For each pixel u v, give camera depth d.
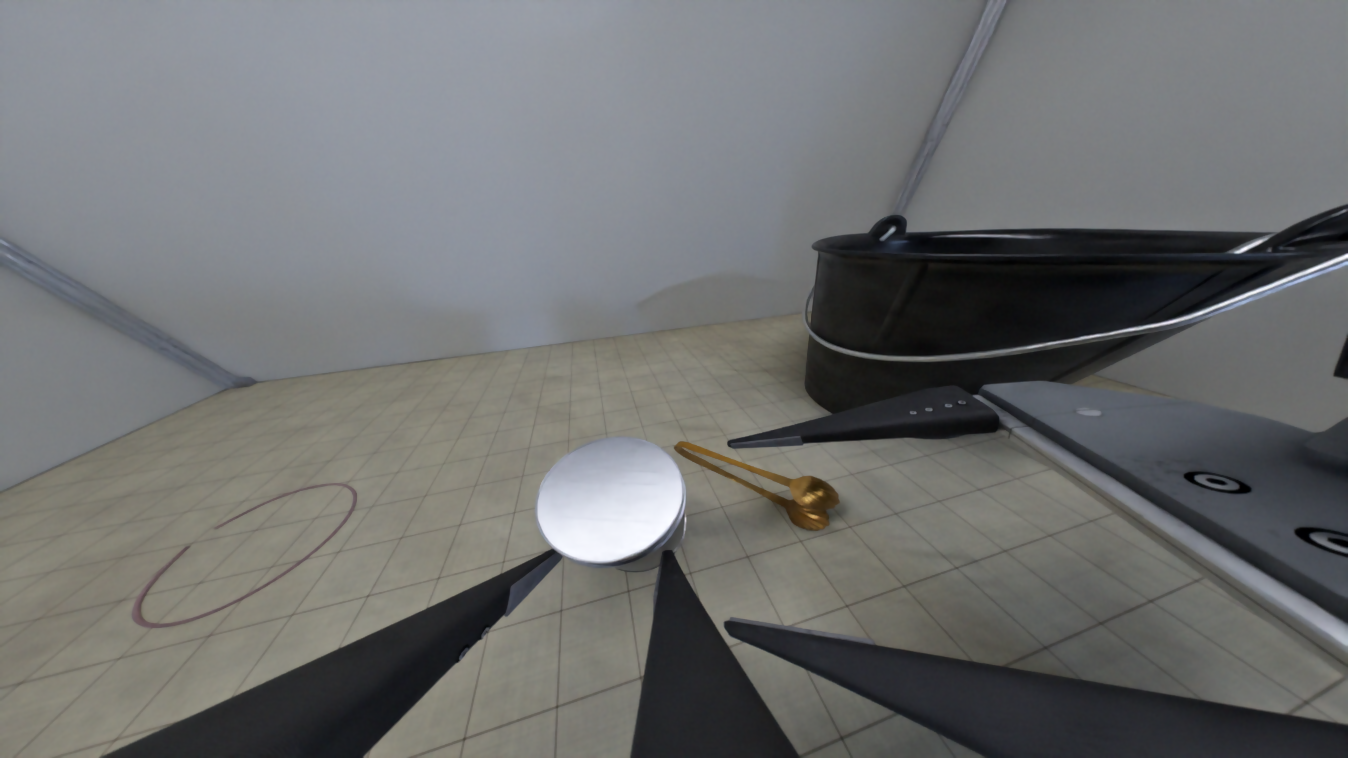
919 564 0.210
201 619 0.202
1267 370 0.311
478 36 0.334
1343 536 0.059
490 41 0.339
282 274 0.446
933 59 0.452
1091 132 0.375
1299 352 0.294
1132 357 0.389
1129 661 0.161
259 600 0.211
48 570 0.240
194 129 0.333
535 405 0.428
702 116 0.433
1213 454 0.079
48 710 0.165
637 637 0.181
